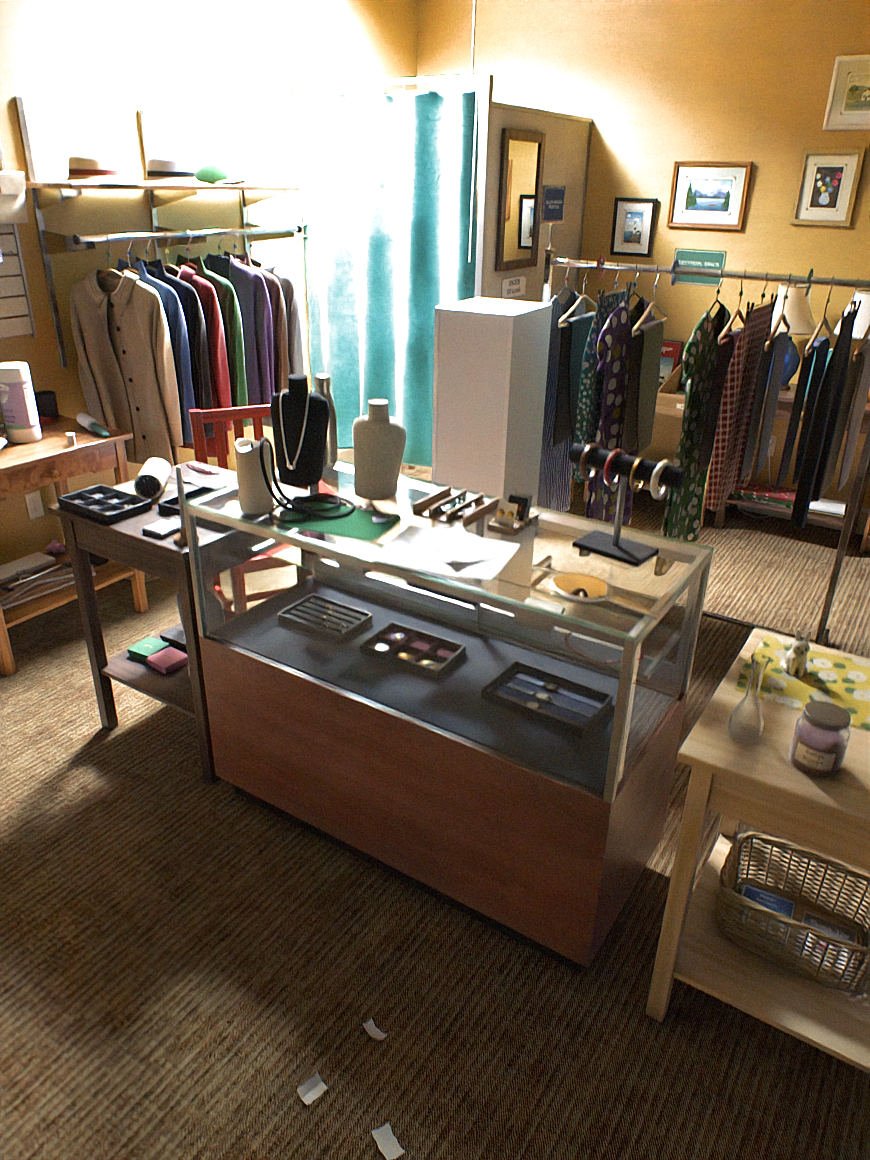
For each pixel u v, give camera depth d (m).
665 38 4.175
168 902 2.122
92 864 2.233
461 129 3.712
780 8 3.874
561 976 1.947
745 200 4.214
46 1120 1.628
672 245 4.504
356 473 2.141
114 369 3.456
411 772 1.969
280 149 4.206
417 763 1.946
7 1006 1.848
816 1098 1.698
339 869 2.235
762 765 1.507
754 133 4.109
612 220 4.631
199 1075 1.715
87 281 3.263
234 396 3.700
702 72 4.139
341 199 4.241
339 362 4.582
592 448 1.794
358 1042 1.788
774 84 3.992
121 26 3.342
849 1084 1.726
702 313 4.544
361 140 4.016
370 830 2.136
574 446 1.827
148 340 3.238
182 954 1.981
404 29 4.765
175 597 3.656
